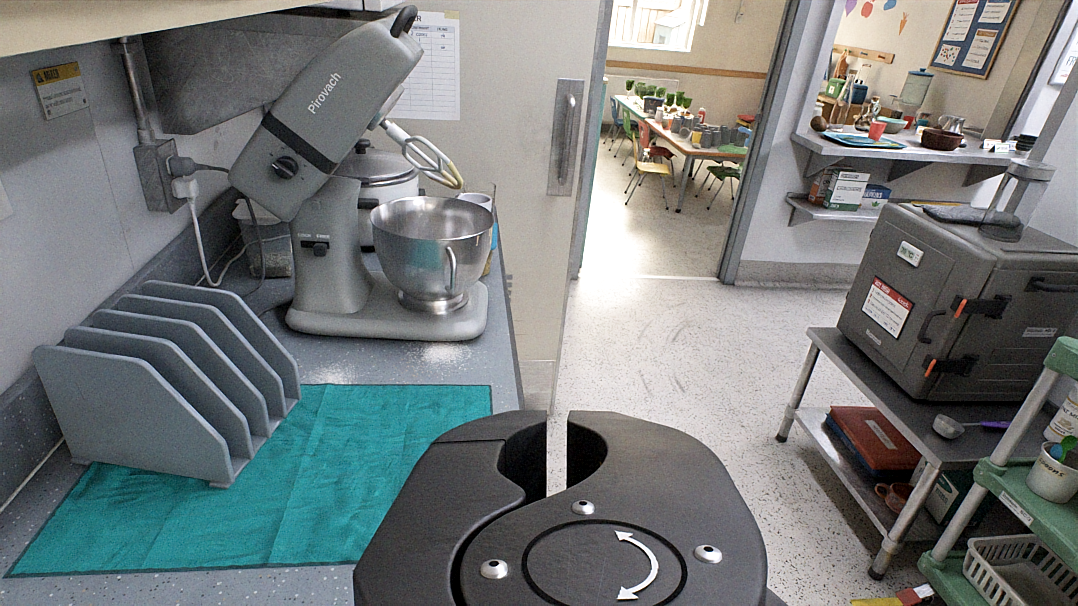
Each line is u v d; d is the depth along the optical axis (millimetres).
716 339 2958
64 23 307
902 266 1758
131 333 725
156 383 644
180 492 700
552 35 1629
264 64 1001
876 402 1743
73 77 801
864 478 1923
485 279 1273
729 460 2180
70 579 594
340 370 941
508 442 138
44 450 727
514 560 87
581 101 1724
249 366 780
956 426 1607
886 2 5175
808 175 3238
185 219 1146
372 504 709
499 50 1633
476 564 86
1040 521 1287
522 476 148
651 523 97
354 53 835
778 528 1914
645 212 4604
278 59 999
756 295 3451
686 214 4648
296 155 900
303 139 889
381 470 758
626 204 4720
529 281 2002
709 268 3742
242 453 740
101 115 871
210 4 485
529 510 101
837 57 5837
